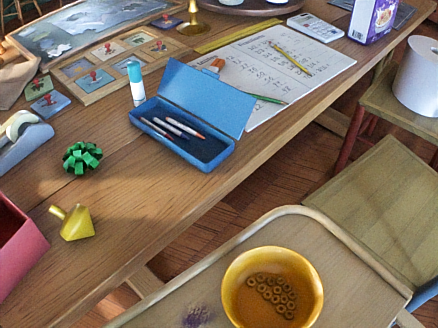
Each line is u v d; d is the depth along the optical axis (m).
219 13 0.986
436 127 1.114
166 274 1.232
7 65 0.795
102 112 0.662
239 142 0.607
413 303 0.710
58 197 0.519
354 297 0.423
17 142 0.551
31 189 0.528
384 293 0.425
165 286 0.424
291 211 0.509
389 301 0.416
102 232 0.479
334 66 0.778
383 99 1.209
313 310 0.381
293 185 1.522
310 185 1.523
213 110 0.593
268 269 0.441
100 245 0.465
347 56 0.816
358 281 0.439
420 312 1.104
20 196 0.518
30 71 0.743
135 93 0.644
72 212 0.443
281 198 1.473
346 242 0.473
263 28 0.912
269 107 0.664
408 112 1.164
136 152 0.587
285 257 0.429
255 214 1.417
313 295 0.399
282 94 0.694
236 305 0.409
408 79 1.128
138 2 1.032
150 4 1.016
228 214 1.416
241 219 1.400
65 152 0.587
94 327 1.079
